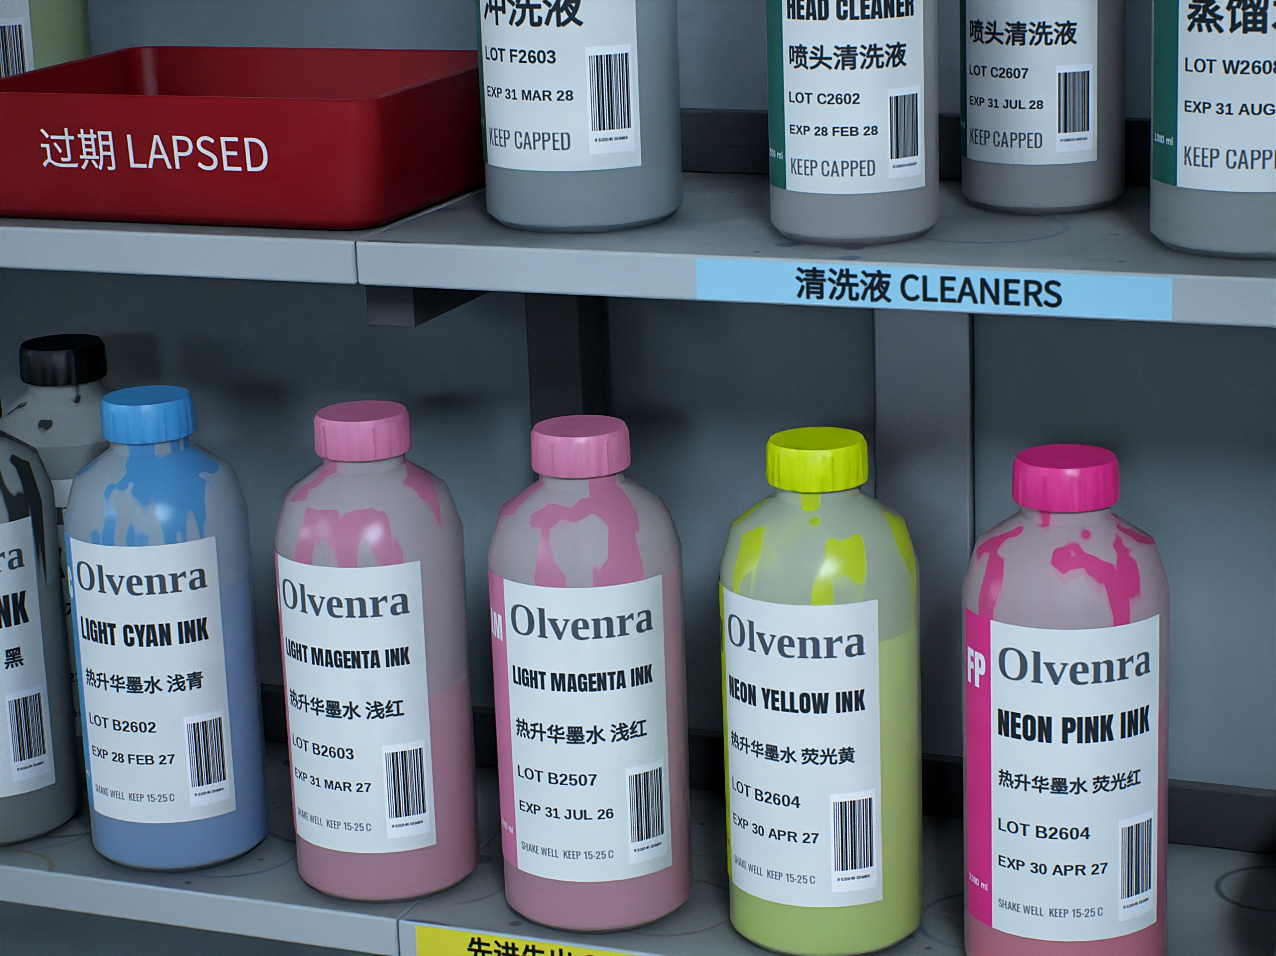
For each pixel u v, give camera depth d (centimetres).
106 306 165.9
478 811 150.7
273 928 140.8
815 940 131.0
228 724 143.1
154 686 141.1
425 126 134.4
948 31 142.8
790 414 151.8
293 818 150.7
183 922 142.7
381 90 146.9
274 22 157.3
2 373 169.8
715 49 148.2
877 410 149.2
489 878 142.2
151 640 140.5
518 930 136.2
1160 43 118.3
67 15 149.0
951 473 148.6
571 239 127.9
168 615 140.3
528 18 126.5
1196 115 117.1
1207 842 142.6
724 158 143.0
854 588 126.9
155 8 159.8
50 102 134.9
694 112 143.0
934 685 151.9
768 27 123.9
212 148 132.4
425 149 134.8
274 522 165.3
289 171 131.3
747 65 147.8
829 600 126.7
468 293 137.9
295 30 156.9
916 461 149.2
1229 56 115.7
